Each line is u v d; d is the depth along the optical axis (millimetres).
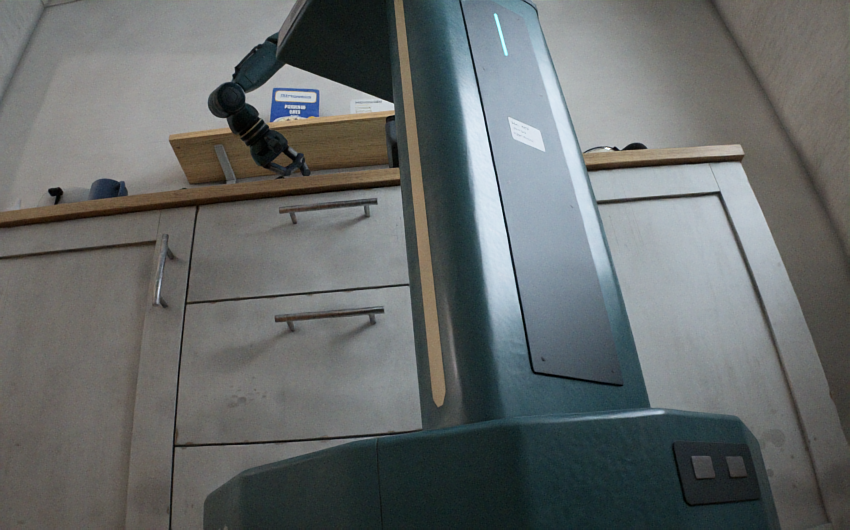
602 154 1179
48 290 1065
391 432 919
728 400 936
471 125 648
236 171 1779
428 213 603
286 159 1761
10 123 1983
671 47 2097
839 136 1607
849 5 1465
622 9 2212
